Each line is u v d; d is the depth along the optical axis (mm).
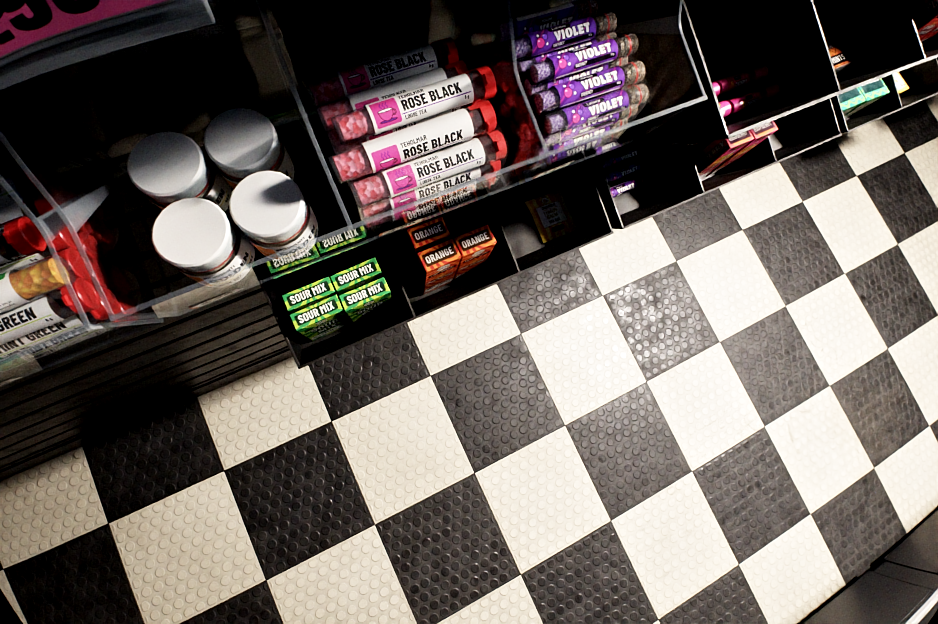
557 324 1377
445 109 309
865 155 1710
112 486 1112
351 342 530
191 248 283
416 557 1181
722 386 1413
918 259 1641
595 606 1219
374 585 1152
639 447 1333
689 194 659
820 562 1337
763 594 1292
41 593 1034
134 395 923
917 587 1147
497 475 1257
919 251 1650
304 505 1169
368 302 515
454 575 1185
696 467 1345
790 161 1647
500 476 1257
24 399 674
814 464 1403
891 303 1579
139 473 1128
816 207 1619
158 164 292
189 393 1106
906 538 1388
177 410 1172
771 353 1464
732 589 1282
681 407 1379
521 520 1240
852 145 1711
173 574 1091
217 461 1161
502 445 1276
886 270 1607
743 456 1374
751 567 1304
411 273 615
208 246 285
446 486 1231
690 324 1443
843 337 1518
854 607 1207
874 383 1498
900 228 1659
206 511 1132
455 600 1172
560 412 1321
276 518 1153
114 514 1099
